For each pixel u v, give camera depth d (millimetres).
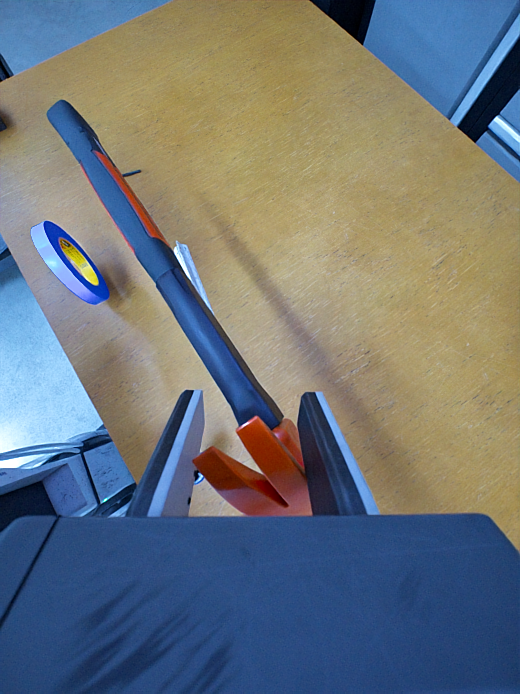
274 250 470
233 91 556
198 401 101
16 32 1756
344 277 457
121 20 1766
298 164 511
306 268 461
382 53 936
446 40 771
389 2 834
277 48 584
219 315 444
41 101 557
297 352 428
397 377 417
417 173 504
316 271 460
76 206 496
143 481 66
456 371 418
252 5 618
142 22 609
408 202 489
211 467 90
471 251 465
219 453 90
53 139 533
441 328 434
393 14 843
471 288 450
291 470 92
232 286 455
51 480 451
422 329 434
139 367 425
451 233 474
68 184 507
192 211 490
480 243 469
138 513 58
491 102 766
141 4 1802
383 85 556
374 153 515
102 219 488
